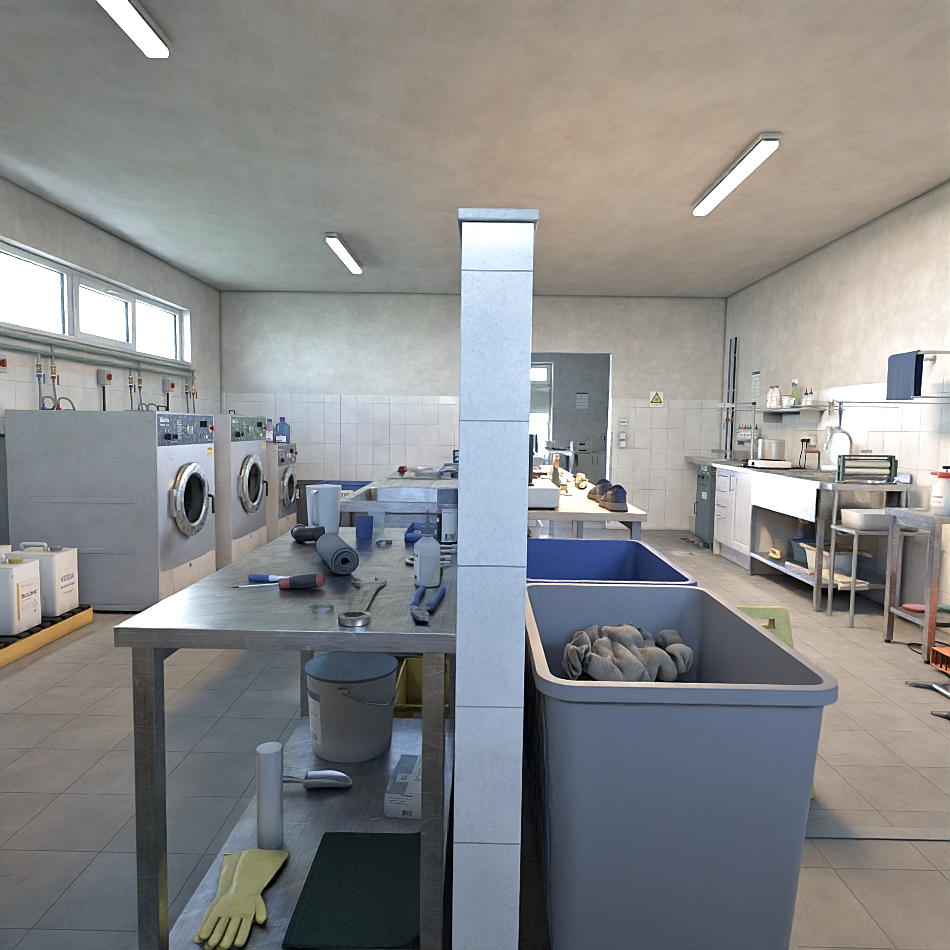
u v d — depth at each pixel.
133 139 3.835
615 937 1.296
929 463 4.409
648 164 4.080
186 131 3.718
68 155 4.082
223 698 3.048
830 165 4.051
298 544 2.021
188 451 4.739
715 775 1.251
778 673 1.450
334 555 1.610
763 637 1.535
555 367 12.613
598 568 2.804
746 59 2.908
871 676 3.450
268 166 4.206
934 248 4.395
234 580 1.548
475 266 1.131
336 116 3.508
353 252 6.279
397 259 6.518
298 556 1.839
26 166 4.270
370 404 8.276
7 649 3.423
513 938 1.218
